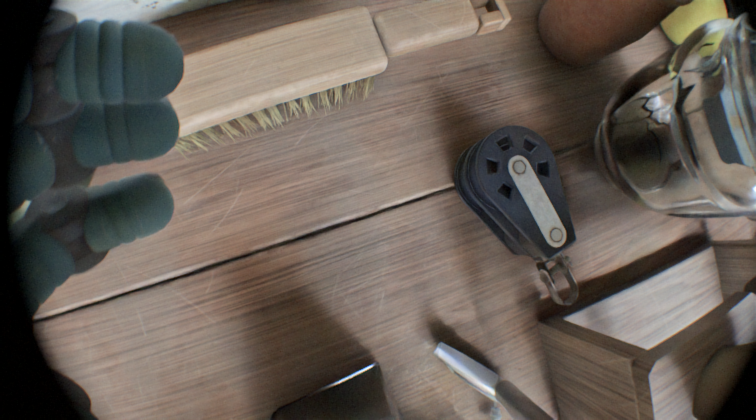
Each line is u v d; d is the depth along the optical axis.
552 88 0.286
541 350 0.255
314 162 0.243
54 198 0.060
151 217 0.069
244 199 0.232
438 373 0.239
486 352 0.247
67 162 0.055
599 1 0.216
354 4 0.264
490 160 0.219
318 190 0.241
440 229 0.253
